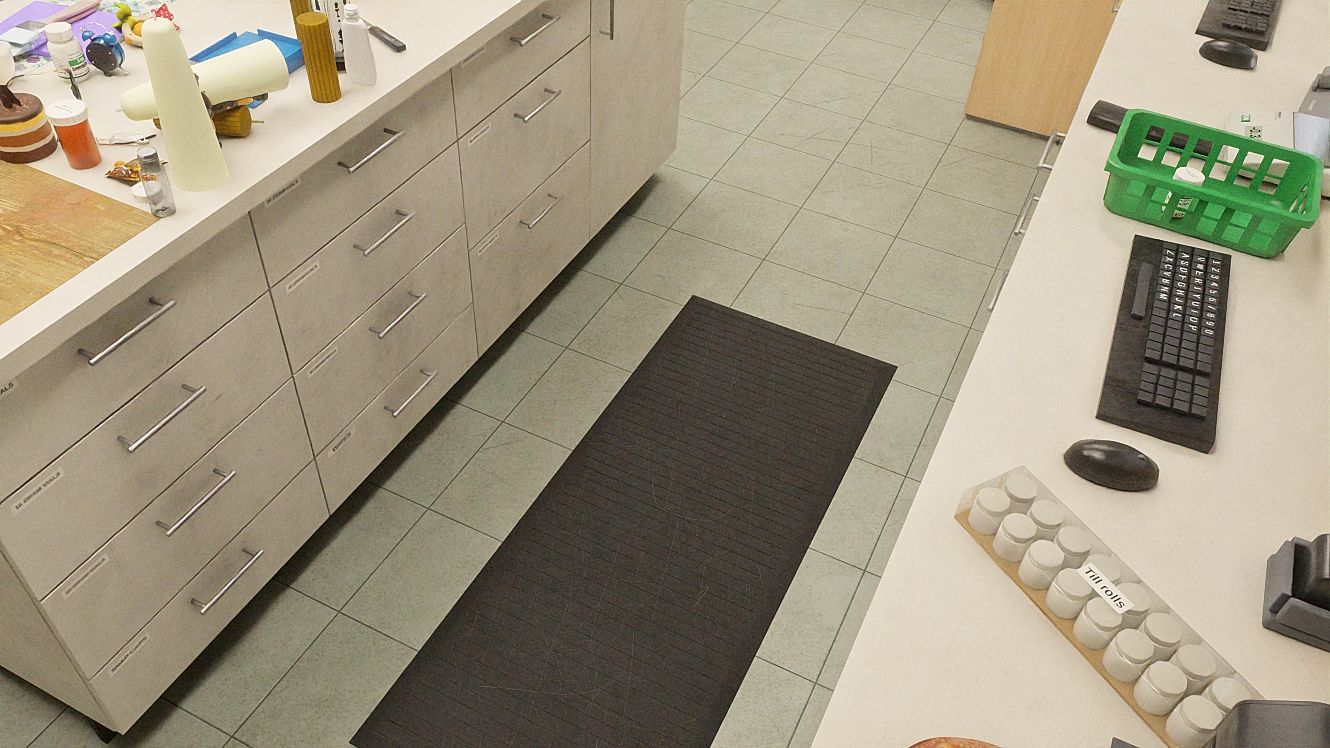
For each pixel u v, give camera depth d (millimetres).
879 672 1045
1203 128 1686
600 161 2776
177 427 1666
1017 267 1541
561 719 1967
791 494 2390
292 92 1799
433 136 2033
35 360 1348
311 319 1883
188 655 1896
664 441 2490
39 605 1542
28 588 1513
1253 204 1529
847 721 1005
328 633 2086
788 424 2551
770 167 3398
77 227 1498
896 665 1051
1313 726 838
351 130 1762
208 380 1694
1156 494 1234
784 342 2766
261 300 1743
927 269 3046
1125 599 1065
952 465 1251
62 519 1515
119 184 1579
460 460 2430
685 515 2332
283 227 1730
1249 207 1531
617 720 1971
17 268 1426
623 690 2016
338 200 1836
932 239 3155
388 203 1975
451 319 2344
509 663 2046
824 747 984
